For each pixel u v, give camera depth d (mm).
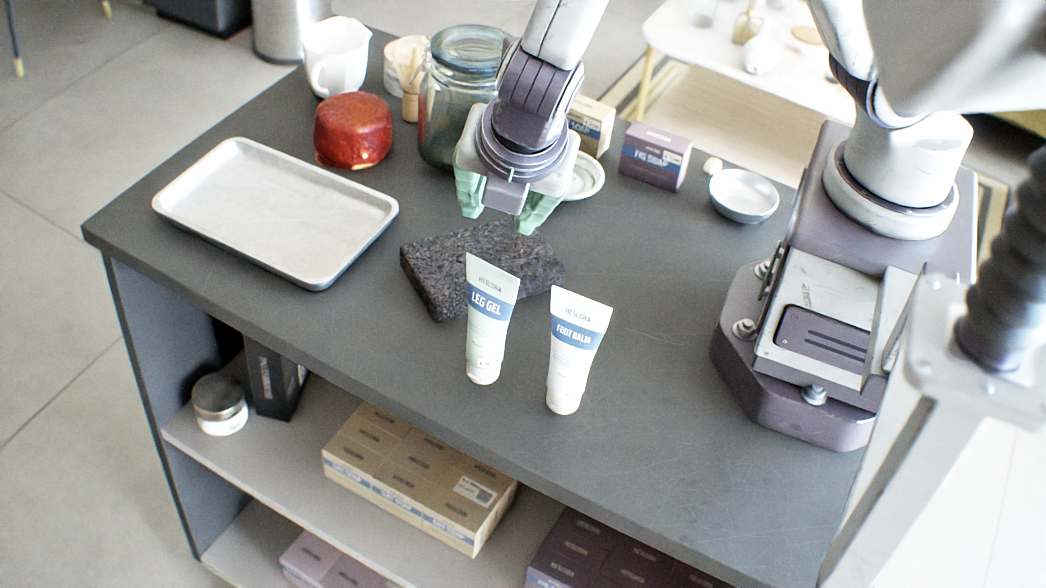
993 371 316
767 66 2096
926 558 1736
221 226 1017
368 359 910
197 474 1385
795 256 781
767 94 2611
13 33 2522
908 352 322
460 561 1164
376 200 1054
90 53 2727
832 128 889
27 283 2008
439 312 944
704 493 837
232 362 1352
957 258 768
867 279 766
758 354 862
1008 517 1819
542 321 970
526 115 663
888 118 700
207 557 1485
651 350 957
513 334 953
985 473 1901
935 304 340
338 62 1159
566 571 1104
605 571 1109
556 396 870
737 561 789
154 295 1134
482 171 737
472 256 828
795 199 957
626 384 921
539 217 828
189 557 1586
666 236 1086
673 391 921
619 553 1128
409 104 1179
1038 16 249
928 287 347
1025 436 1987
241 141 1101
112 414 1785
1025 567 1729
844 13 633
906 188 754
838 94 2119
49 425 1742
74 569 1528
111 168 2330
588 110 1150
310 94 1223
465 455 1211
